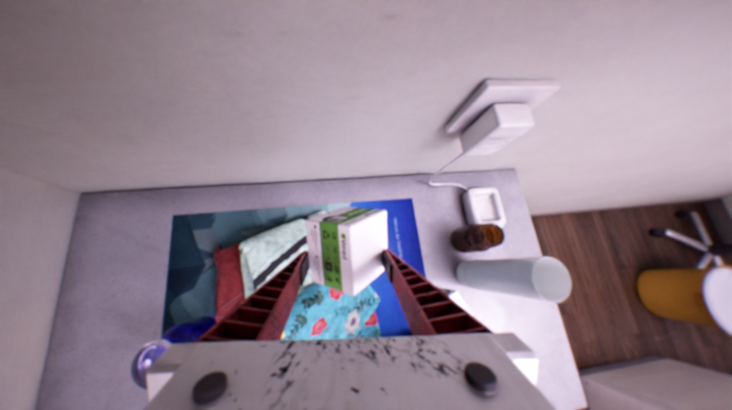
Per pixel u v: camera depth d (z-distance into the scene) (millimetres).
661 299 1287
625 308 1356
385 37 177
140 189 410
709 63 243
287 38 169
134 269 369
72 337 337
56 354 330
